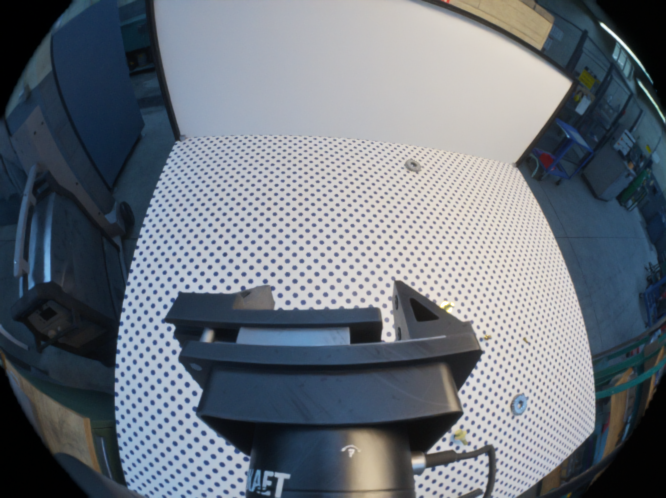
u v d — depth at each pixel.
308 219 0.720
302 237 0.688
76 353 0.713
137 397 0.410
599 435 0.843
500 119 0.848
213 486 0.346
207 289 0.576
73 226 0.760
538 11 0.562
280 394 0.068
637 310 1.863
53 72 0.573
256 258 0.638
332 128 0.886
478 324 0.632
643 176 2.405
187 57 0.568
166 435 0.384
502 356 0.590
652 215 3.274
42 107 0.593
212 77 0.648
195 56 0.573
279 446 0.059
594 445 0.787
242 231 0.670
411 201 0.816
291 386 0.071
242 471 0.381
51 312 0.530
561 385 0.549
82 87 0.918
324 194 0.774
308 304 0.600
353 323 0.088
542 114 0.798
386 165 0.885
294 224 0.705
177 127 0.771
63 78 0.689
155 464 0.336
